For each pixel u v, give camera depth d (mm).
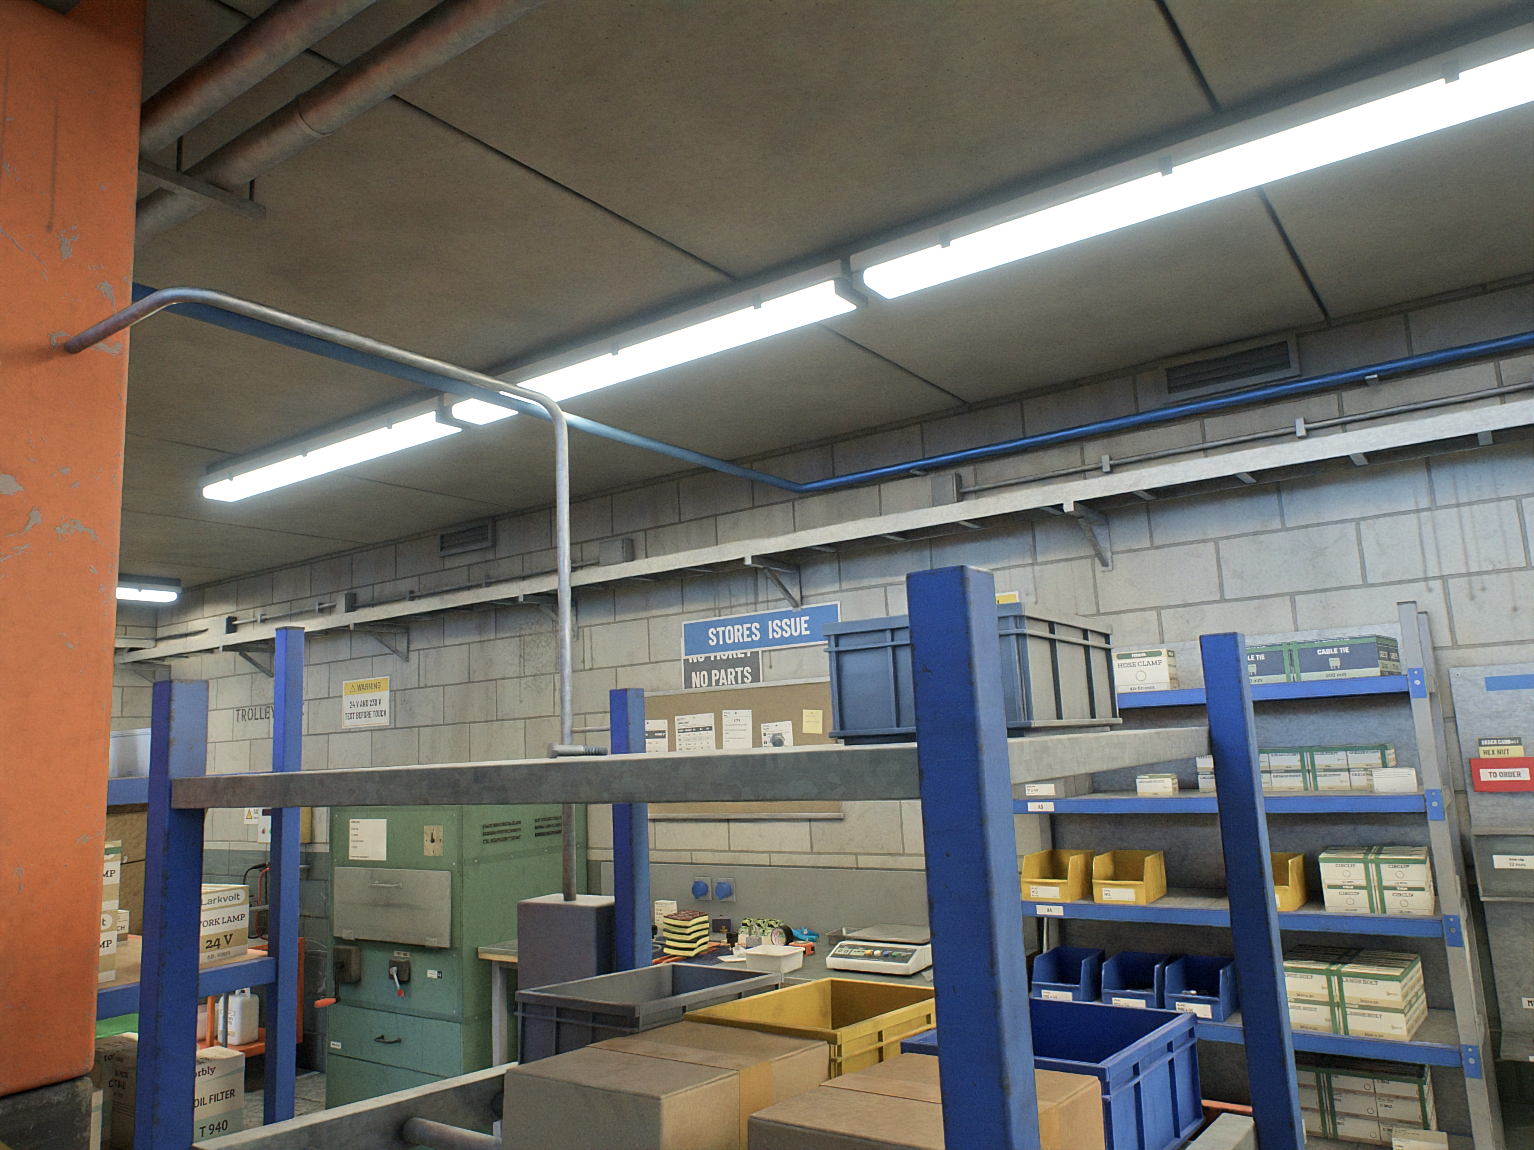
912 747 617
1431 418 2854
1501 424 2763
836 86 2000
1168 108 2124
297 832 2109
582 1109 919
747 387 3664
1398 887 2743
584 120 2068
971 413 3976
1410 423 2881
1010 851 603
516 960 4045
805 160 2249
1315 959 2902
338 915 4679
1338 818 3149
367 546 6029
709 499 4649
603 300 2898
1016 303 3057
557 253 2613
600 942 1605
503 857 4451
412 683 5677
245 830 6434
